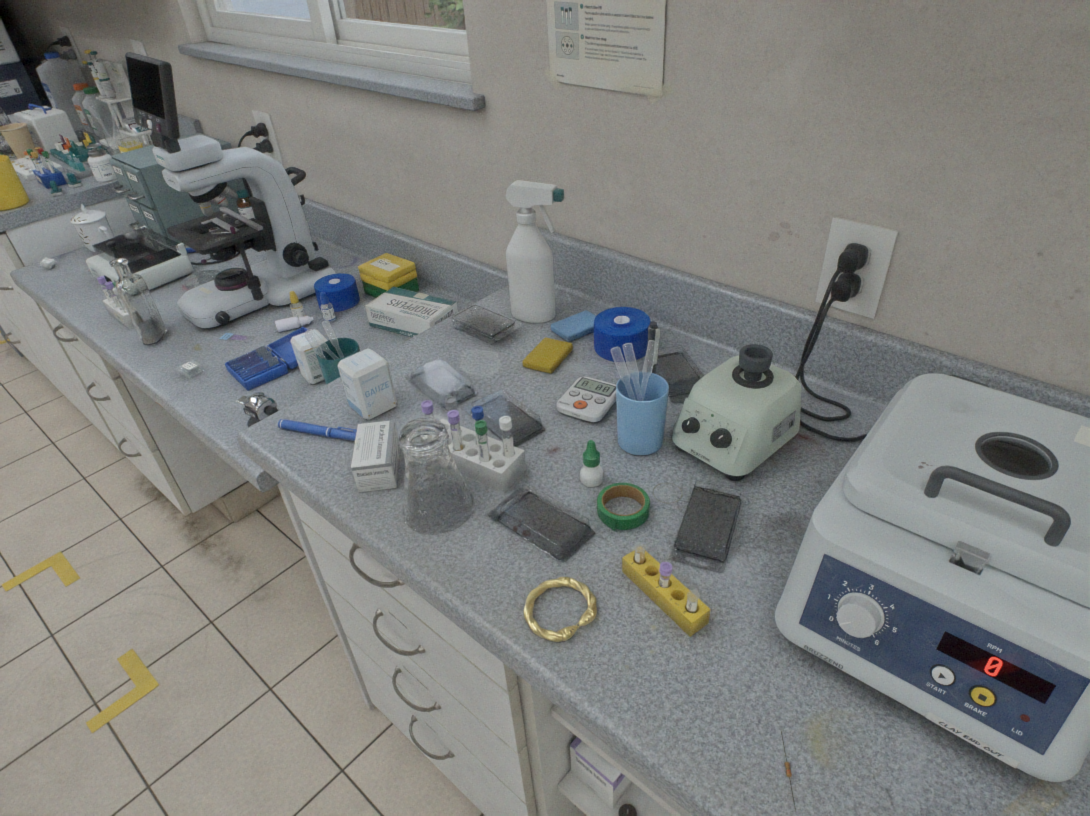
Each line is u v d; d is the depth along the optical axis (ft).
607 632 2.347
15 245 6.028
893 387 3.154
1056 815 1.830
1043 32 2.263
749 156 3.150
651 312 3.921
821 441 3.056
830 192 2.984
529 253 3.743
